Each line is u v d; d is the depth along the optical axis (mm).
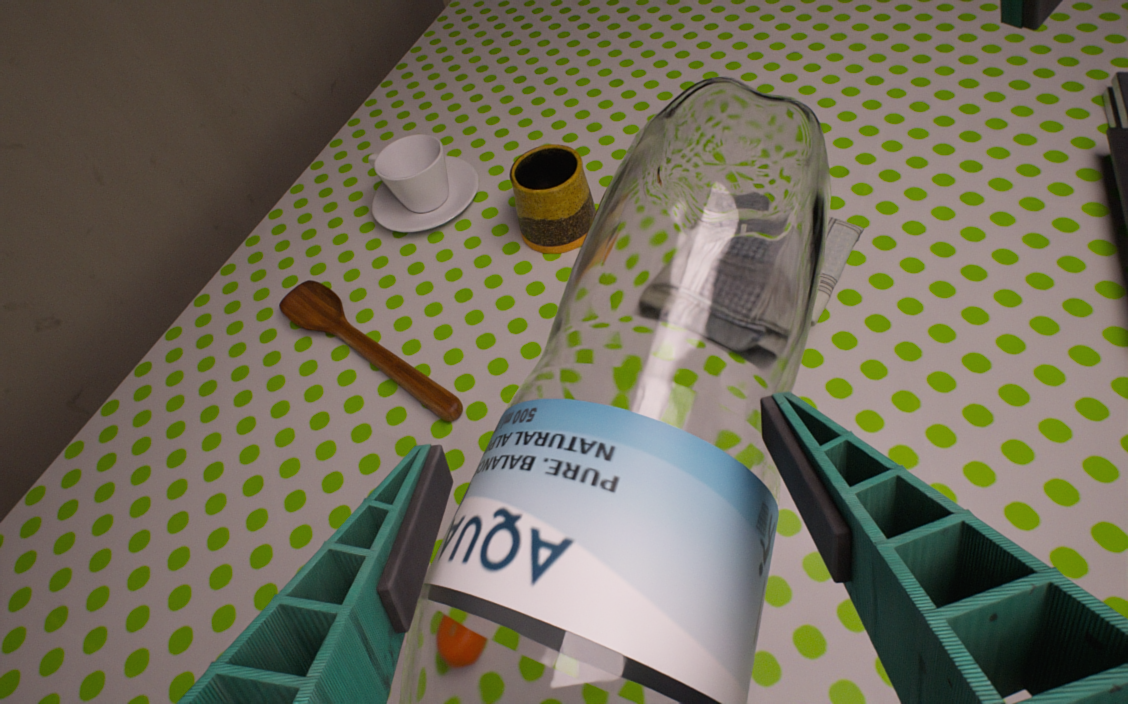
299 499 567
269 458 601
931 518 69
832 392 534
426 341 656
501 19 1082
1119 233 579
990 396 506
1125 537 428
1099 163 636
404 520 86
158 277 791
